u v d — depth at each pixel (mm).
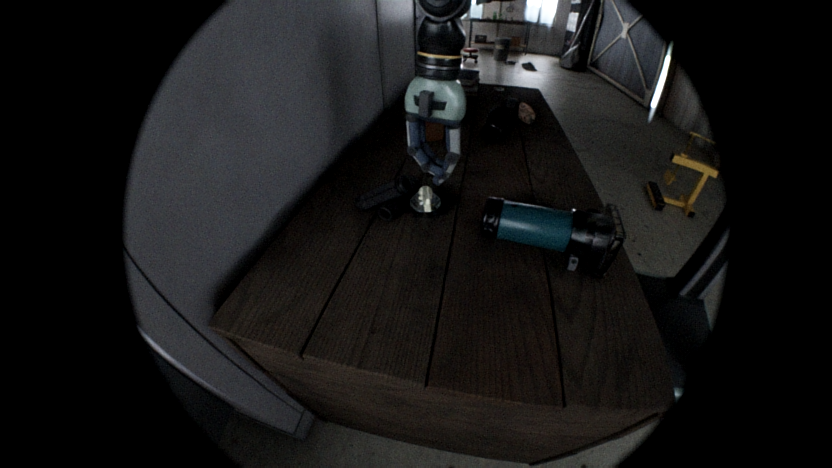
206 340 392
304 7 495
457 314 350
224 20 324
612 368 290
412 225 486
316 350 311
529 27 6572
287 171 553
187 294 351
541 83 4280
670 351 671
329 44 617
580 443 395
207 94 337
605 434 342
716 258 667
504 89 1248
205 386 427
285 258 422
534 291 378
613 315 345
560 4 6553
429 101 332
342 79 712
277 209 539
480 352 312
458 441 522
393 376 291
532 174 628
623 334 323
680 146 2530
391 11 967
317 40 567
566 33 6677
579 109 3233
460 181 601
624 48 4195
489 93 1180
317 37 564
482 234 430
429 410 376
